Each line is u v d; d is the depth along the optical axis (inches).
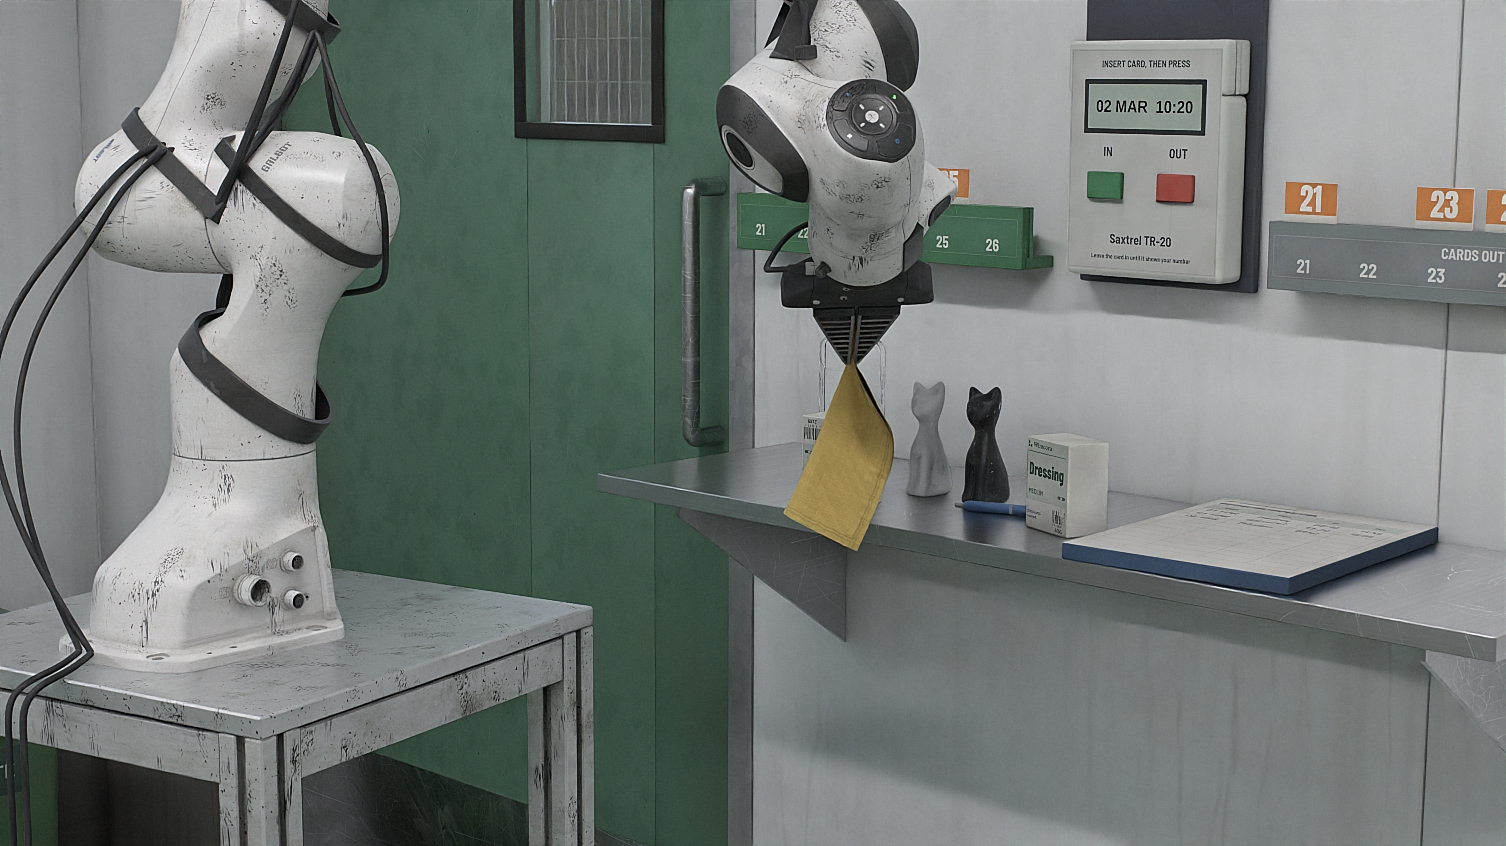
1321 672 85.27
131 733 64.12
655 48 109.84
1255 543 77.80
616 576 116.12
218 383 68.38
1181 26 85.85
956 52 94.19
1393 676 83.20
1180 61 84.19
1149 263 86.07
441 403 124.66
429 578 127.09
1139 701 91.22
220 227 67.78
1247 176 84.56
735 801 107.96
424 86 122.77
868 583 100.76
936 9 94.69
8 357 141.29
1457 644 68.21
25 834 64.50
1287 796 86.88
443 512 125.57
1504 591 73.34
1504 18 77.61
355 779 134.07
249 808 61.99
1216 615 88.25
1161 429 89.11
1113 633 91.76
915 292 76.16
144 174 68.22
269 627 69.04
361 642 69.54
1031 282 92.76
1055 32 90.62
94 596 68.25
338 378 131.10
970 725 97.52
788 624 104.48
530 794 74.76
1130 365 89.81
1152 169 85.54
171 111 68.35
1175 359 88.32
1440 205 77.93
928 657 98.77
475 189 120.69
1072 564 77.90
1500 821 80.85
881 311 77.37
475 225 121.01
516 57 117.02
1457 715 81.58
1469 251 77.01
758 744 106.69
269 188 67.08
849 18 71.42
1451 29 78.99
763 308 103.46
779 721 105.56
